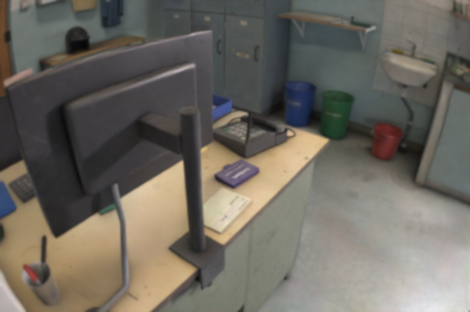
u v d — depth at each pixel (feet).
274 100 9.955
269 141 3.343
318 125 9.618
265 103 9.534
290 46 9.489
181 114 1.618
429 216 6.040
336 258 5.206
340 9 8.045
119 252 2.131
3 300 1.134
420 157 8.128
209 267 2.113
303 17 7.762
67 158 1.638
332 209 6.314
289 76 9.966
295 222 3.929
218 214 2.481
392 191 6.817
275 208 3.146
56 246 2.120
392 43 7.566
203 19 9.152
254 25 8.242
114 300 1.738
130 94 1.763
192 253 2.128
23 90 1.297
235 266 2.814
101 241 2.208
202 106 2.474
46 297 1.613
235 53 9.009
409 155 8.208
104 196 1.949
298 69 9.668
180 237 2.254
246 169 2.973
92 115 1.597
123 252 1.898
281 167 3.104
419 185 7.004
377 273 4.873
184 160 1.763
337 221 6.008
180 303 2.209
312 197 6.646
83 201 1.818
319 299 4.503
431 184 6.850
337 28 8.351
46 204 1.598
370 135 9.095
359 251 5.324
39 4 7.300
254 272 3.309
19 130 1.344
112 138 1.760
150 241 2.240
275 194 2.752
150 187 2.789
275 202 3.088
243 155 3.195
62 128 1.555
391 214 6.148
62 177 1.644
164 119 1.854
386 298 4.417
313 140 3.587
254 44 8.504
